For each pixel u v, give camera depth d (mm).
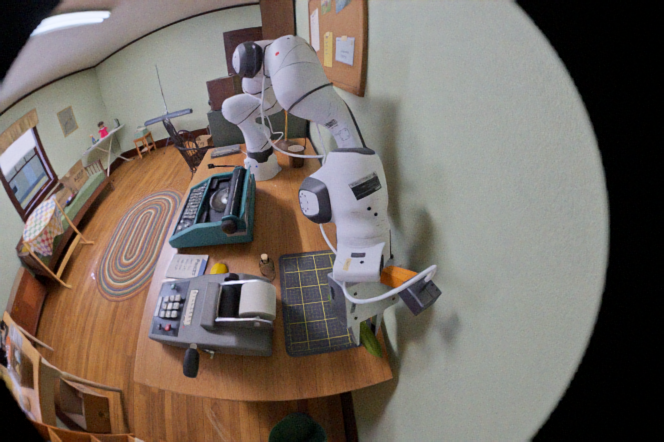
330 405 791
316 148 1136
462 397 139
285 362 390
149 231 1774
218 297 371
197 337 328
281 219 707
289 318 464
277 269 568
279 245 628
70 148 1804
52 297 1100
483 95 113
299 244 627
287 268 565
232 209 549
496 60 65
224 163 1036
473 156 164
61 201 1497
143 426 575
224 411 768
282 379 362
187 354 228
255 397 332
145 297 1271
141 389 773
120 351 933
